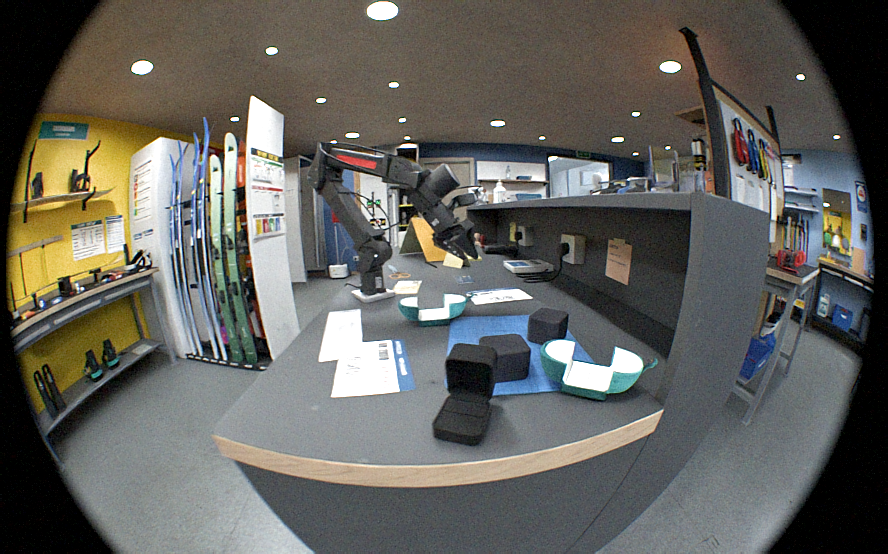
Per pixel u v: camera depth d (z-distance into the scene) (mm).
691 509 411
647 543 382
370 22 1189
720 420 781
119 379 993
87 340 722
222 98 1617
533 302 613
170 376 1336
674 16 630
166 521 291
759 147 782
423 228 1208
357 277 921
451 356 262
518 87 2251
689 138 2579
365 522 229
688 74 1157
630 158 4726
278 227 1815
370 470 199
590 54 1424
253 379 1577
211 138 2438
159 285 1496
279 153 1799
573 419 237
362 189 3122
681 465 272
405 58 1715
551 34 1281
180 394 1184
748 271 191
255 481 210
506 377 316
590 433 212
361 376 341
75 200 587
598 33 1129
